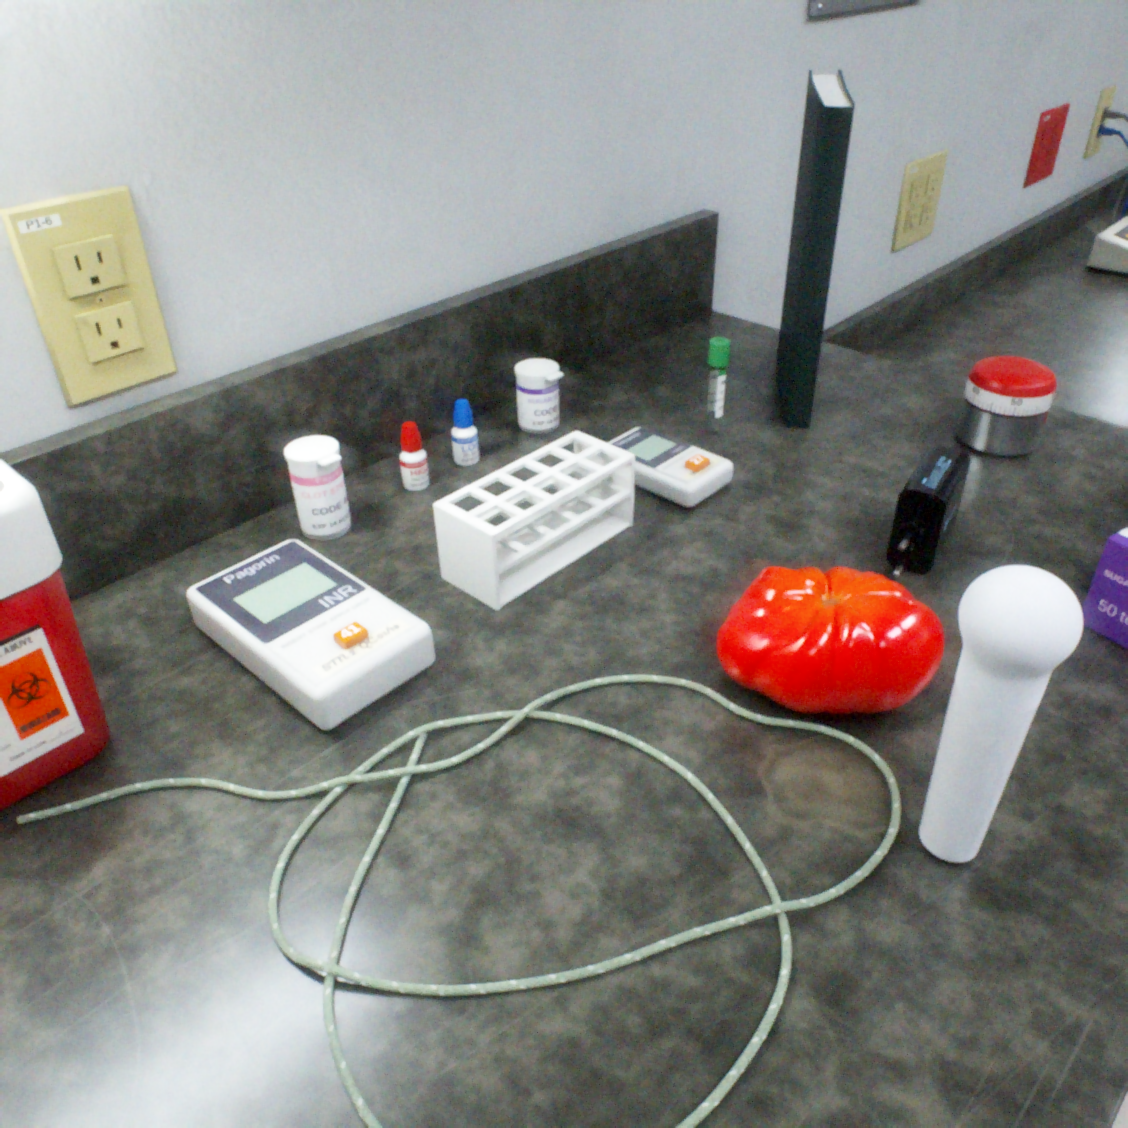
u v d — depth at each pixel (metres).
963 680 0.373
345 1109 0.342
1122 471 0.706
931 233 1.361
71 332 0.549
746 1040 0.360
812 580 0.510
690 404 0.812
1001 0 1.255
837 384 0.840
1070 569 0.605
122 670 0.541
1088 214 1.810
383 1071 0.353
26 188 0.509
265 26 0.569
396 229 0.692
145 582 0.612
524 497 0.634
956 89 1.257
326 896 0.415
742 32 0.893
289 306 0.652
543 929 0.400
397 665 0.513
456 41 0.669
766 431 0.769
